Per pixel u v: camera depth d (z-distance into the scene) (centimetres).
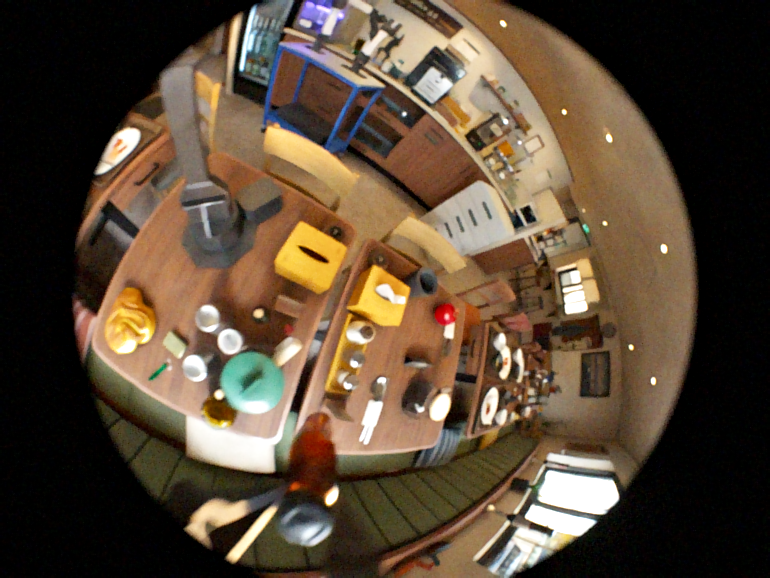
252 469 33.4
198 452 24.8
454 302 78.6
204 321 23.5
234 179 35.5
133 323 14.4
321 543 18.8
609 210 108.9
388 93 121.6
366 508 40.4
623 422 72.7
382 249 60.9
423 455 77.6
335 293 123.3
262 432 29.2
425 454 77.6
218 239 27.7
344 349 46.0
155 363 18.1
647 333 60.1
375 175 170.5
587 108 45.9
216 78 65.3
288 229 43.8
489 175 132.3
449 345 70.3
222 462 28.1
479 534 28.7
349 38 57.6
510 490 60.4
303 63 67.4
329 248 41.2
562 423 167.2
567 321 242.9
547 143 108.5
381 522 33.7
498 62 61.3
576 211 276.7
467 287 223.7
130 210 38.0
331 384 41.8
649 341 55.1
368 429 44.3
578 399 165.5
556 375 221.6
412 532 29.9
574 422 150.4
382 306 46.5
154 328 19.4
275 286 39.7
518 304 336.9
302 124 97.7
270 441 29.5
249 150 97.5
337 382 42.8
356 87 63.5
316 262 38.8
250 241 36.7
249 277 36.2
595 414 126.5
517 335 323.9
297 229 37.4
